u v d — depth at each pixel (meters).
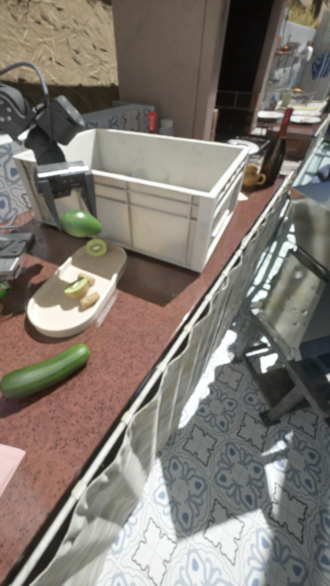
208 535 0.945
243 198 0.970
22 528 0.301
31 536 0.297
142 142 0.876
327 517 0.985
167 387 0.559
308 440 1.170
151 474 1.075
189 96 1.205
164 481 1.058
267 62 1.674
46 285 0.575
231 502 1.012
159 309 0.553
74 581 0.525
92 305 0.547
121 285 0.610
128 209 0.612
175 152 0.844
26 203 0.884
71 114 0.460
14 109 0.435
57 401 0.407
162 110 1.320
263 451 1.137
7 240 0.709
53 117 0.455
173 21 1.074
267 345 1.463
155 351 0.476
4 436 0.371
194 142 0.795
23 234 0.750
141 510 0.993
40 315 0.526
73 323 0.510
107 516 0.566
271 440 1.169
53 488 0.327
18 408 0.399
